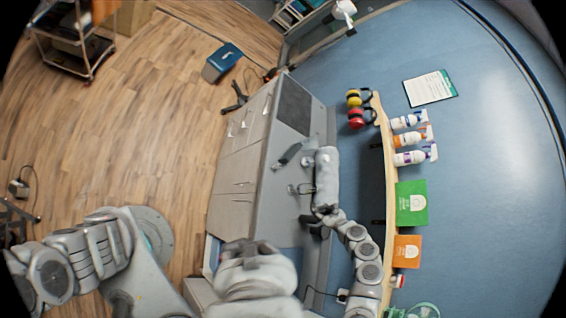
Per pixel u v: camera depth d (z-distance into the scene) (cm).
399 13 91.7
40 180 35.3
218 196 116.5
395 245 57.8
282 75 95.8
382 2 127.4
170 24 118.3
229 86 168.2
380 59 100.9
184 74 132.5
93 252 16.2
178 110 127.5
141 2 65.1
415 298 48.7
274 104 88.8
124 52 87.5
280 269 15.4
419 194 57.5
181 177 124.1
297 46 241.8
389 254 53.3
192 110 137.0
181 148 127.0
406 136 66.8
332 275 84.8
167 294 38.9
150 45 105.6
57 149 49.1
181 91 130.1
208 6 152.5
